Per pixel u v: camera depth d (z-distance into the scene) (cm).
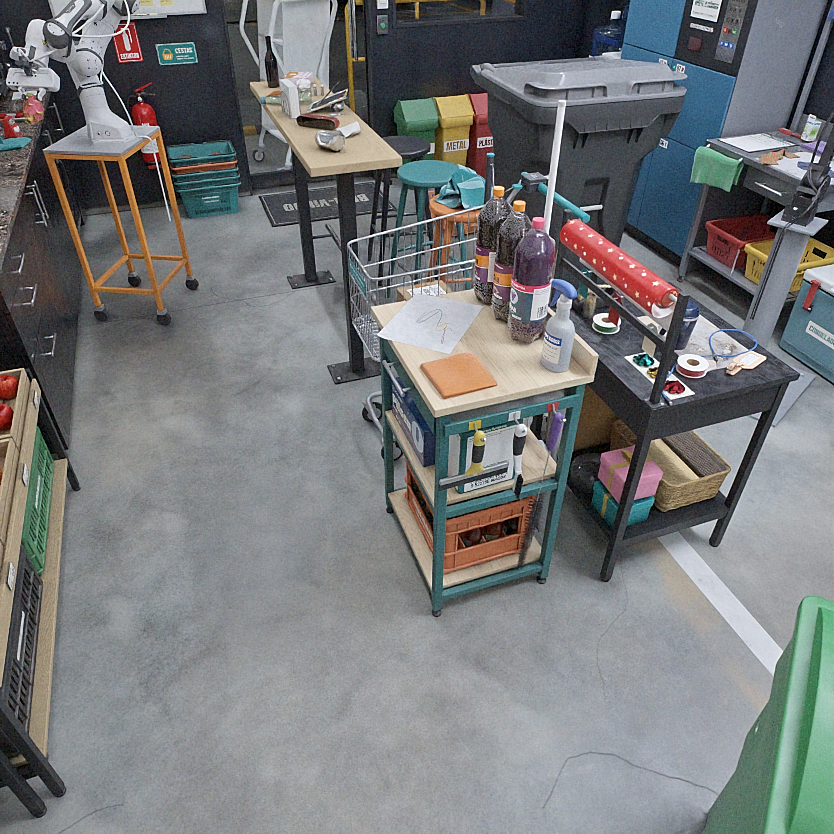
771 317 289.4
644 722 187.3
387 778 175.7
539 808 169.9
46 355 253.7
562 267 210.2
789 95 353.3
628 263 174.2
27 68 262.6
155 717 188.6
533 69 323.9
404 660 202.4
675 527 219.7
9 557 166.7
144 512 250.2
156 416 295.3
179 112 455.6
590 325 211.1
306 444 280.4
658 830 165.9
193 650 205.1
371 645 206.4
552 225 349.2
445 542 205.0
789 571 228.3
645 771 177.0
